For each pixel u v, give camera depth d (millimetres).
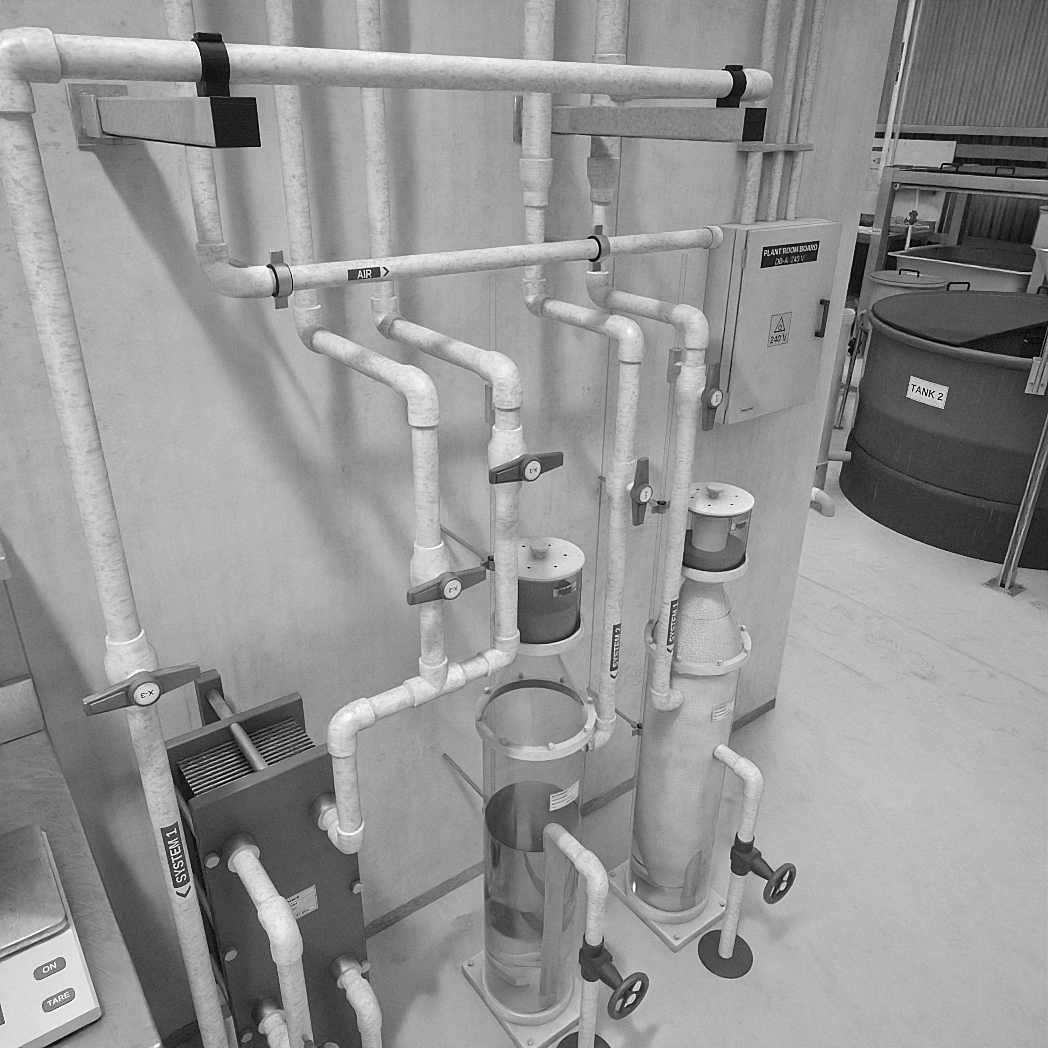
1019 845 2373
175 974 1762
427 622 1197
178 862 1082
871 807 2495
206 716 1504
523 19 1465
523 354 1724
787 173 1996
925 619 3430
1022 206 7174
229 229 1302
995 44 7058
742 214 1918
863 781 2592
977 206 7483
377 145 1253
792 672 3092
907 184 6429
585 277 1748
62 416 823
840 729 2809
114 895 1606
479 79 948
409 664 1841
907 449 4022
